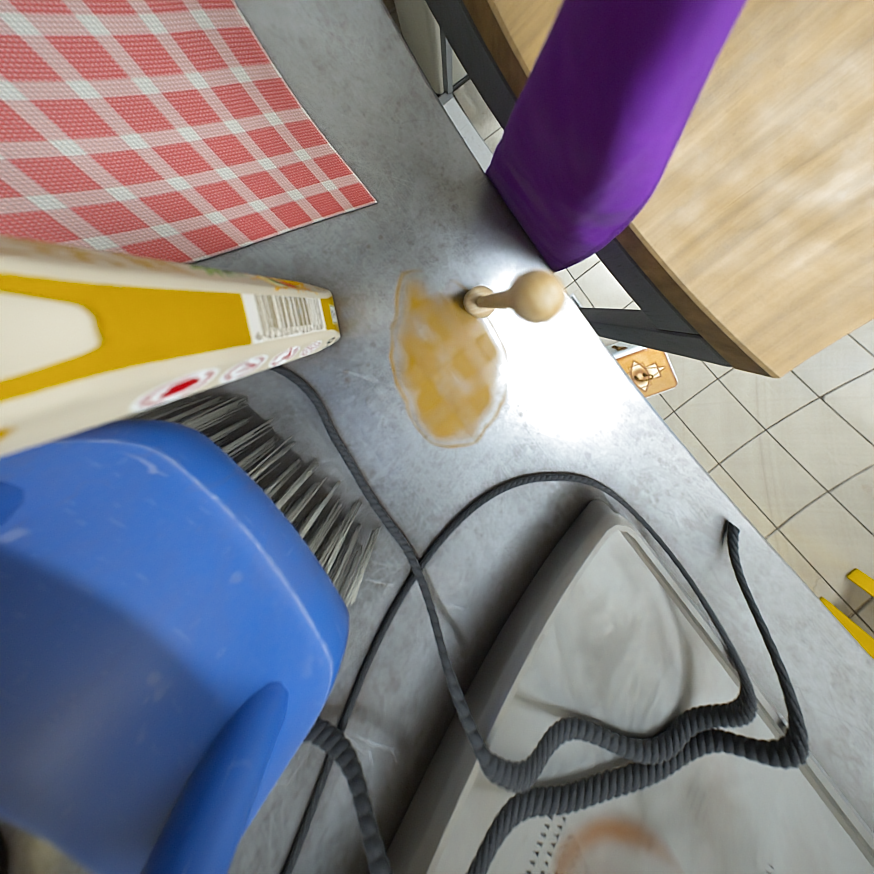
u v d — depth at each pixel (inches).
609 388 6.30
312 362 5.34
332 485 5.39
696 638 6.29
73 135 4.98
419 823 5.29
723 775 6.26
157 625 3.87
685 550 6.44
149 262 2.64
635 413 6.38
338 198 5.39
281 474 5.20
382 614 5.54
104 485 3.79
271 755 4.04
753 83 5.65
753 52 5.63
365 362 5.48
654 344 7.94
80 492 3.77
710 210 5.58
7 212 4.89
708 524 6.53
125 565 3.82
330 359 5.39
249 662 3.99
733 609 6.53
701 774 6.20
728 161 5.62
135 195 5.03
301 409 5.31
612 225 3.61
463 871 5.64
